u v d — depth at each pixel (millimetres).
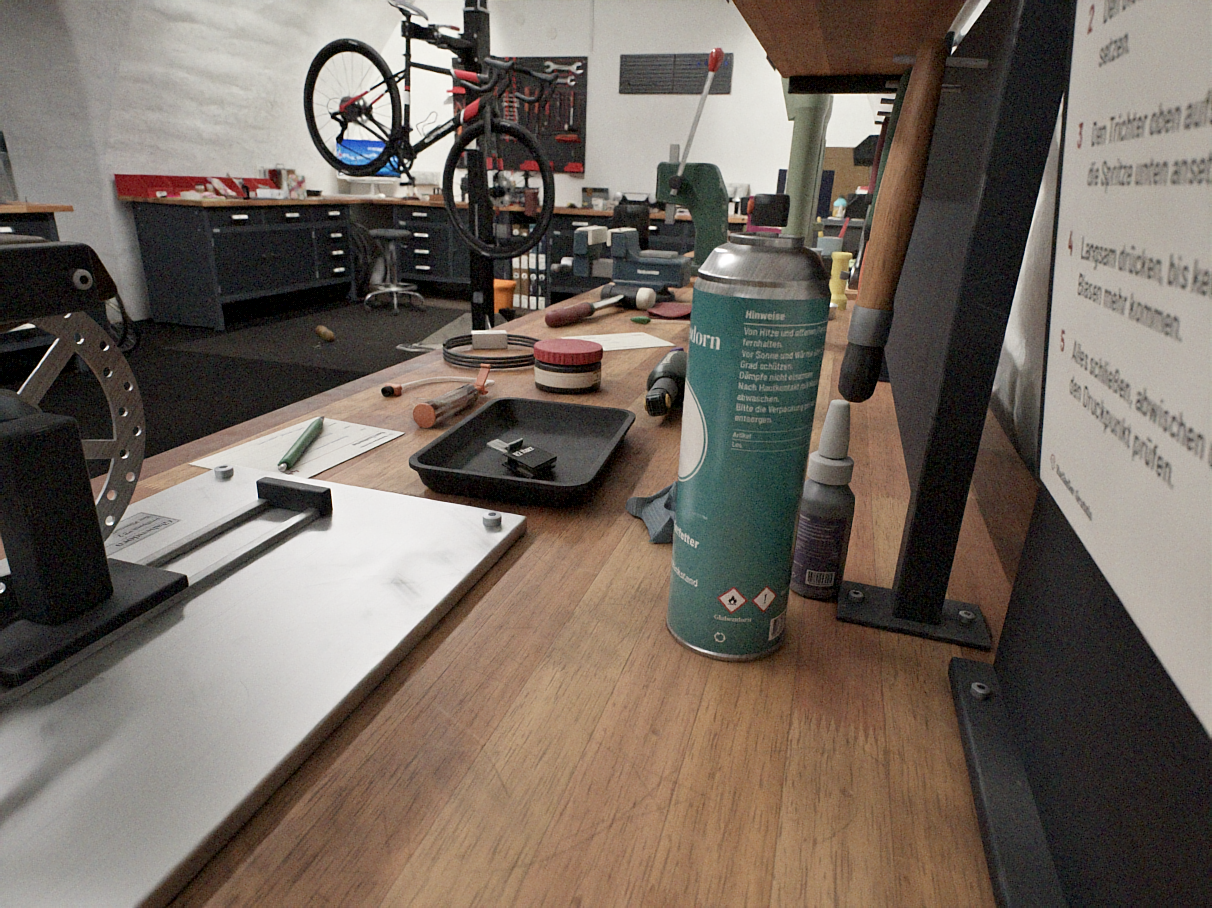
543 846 279
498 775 310
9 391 354
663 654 393
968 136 443
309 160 6696
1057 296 294
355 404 794
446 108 6766
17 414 347
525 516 520
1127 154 220
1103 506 242
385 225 7329
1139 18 212
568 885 264
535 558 487
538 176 6702
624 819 291
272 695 335
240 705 328
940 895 267
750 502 358
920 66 419
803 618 431
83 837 264
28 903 241
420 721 339
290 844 276
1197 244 176
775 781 313
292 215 5580
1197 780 186
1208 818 180
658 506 531
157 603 386
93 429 3165
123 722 317
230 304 6105
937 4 539
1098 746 243
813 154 1048
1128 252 219
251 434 694
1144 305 207
